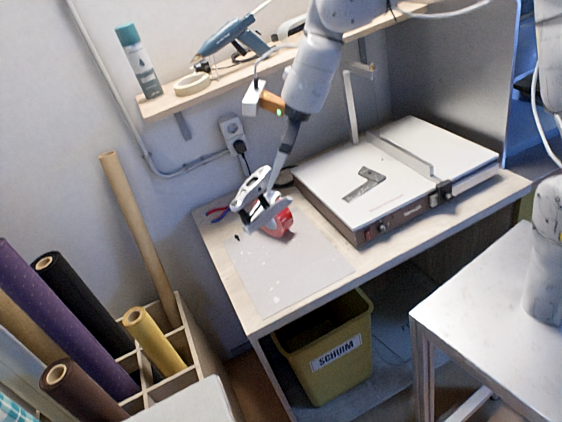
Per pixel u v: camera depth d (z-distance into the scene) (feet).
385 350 5.552
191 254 5.179
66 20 3.419
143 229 4.434
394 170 3.902
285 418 5.499
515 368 2.390
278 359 5.902
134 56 3.401
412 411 5.126
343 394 5.228
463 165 3.676
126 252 4.795
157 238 4.865
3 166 3.800
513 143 4.004
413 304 5.999
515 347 2.490
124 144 4.151
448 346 2.654
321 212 4.060
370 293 6.404
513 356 2.450
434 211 3.701
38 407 3.825
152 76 3.547
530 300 2.553
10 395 4.411
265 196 2.813
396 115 5.199
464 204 3.667
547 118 4.188
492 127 3.770
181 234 4.969
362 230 3.459
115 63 3.740
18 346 3.565
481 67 3.572
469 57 3.649
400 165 3.941
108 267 4.802
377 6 1.748
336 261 3.524
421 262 6.389
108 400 3.507
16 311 3.879
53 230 4.310
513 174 3.809
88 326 4.263
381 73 4.922
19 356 3.541
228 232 4.290
